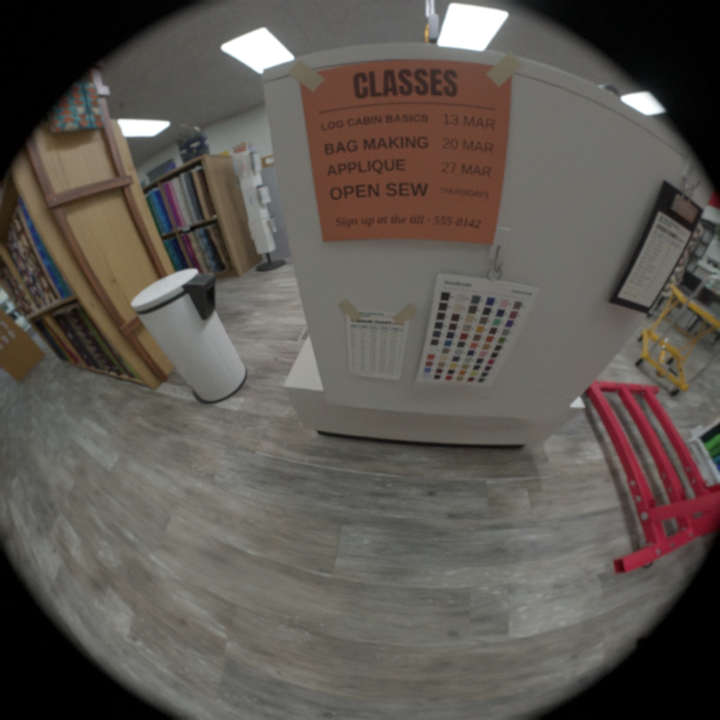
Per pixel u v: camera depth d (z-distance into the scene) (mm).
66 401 968
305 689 224
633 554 250
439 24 664
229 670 234
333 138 161
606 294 207
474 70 87
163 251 962
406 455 757
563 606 289
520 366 344
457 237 218
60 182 294
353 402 504
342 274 284
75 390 1058
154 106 1237
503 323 277
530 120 107
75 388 1076
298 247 262
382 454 766
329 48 1125
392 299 300
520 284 242
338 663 287
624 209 125
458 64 87
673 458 458
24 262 420
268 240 2169
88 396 1008
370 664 284
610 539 375
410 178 183
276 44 924
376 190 198
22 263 429
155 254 890
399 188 193
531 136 119
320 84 119
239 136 2740
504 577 412
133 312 850
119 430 824
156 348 1032
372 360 392
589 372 316
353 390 470
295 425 872
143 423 866
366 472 720
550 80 69
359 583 460
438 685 217
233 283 2152
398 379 414
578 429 723
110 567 363
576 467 607
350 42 1038
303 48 1073
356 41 1024
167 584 389
